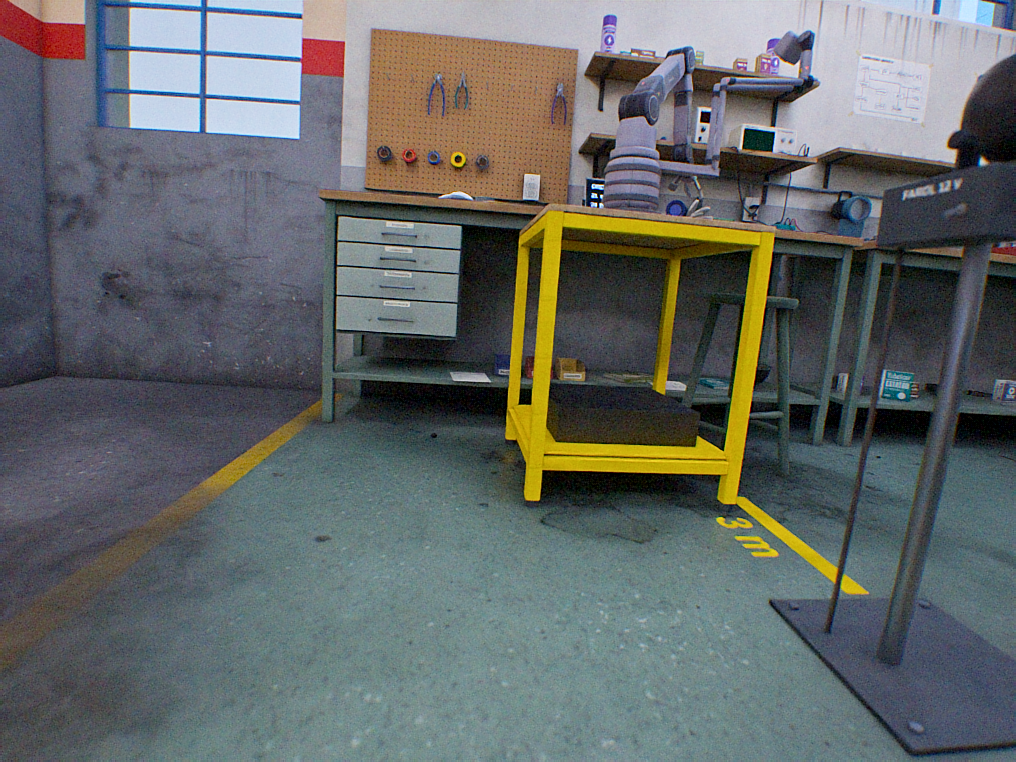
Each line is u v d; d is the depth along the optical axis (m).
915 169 2.478
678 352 2.636
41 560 0.894
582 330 2.580
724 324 2.629
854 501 0.805
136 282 2.382
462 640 0.788
